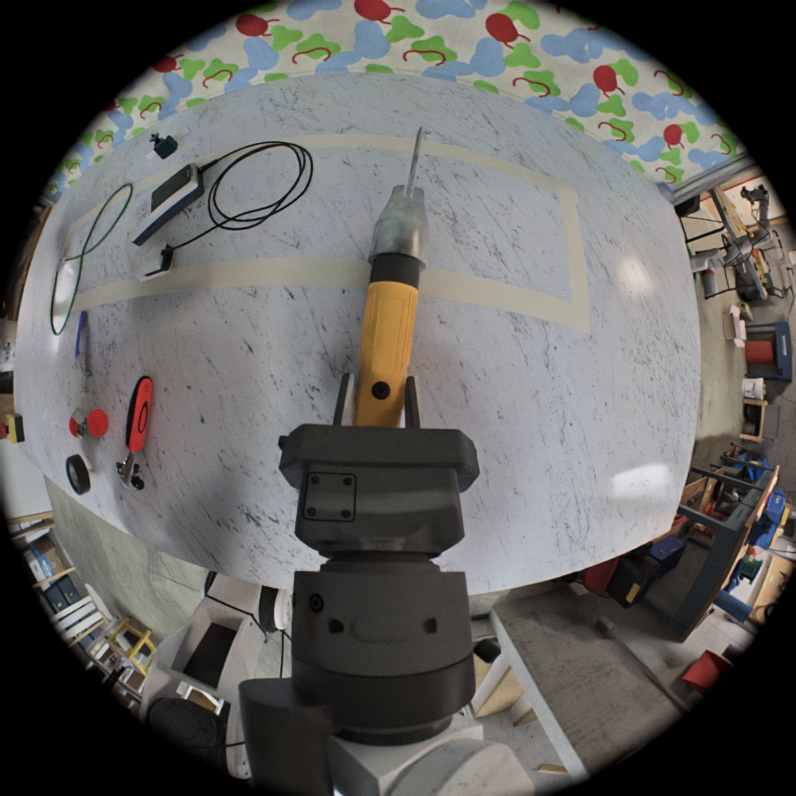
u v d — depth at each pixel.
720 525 0.514
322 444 0.133
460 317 0.232
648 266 0.261
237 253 0.201
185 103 0.128
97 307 0.171
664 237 0.266
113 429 0.190
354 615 0.070
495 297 0.235
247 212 0.187
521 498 0.254
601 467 0.267
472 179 0.222
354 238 0.215
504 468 0.249
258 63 0.115
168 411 0.203
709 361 1.325
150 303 0.189
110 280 0.172
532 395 0.246
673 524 0.628
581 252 0.243
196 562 0.216
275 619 0.331
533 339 0.242
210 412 0.211
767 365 1.223
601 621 0.800
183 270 0.193
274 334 0.214
